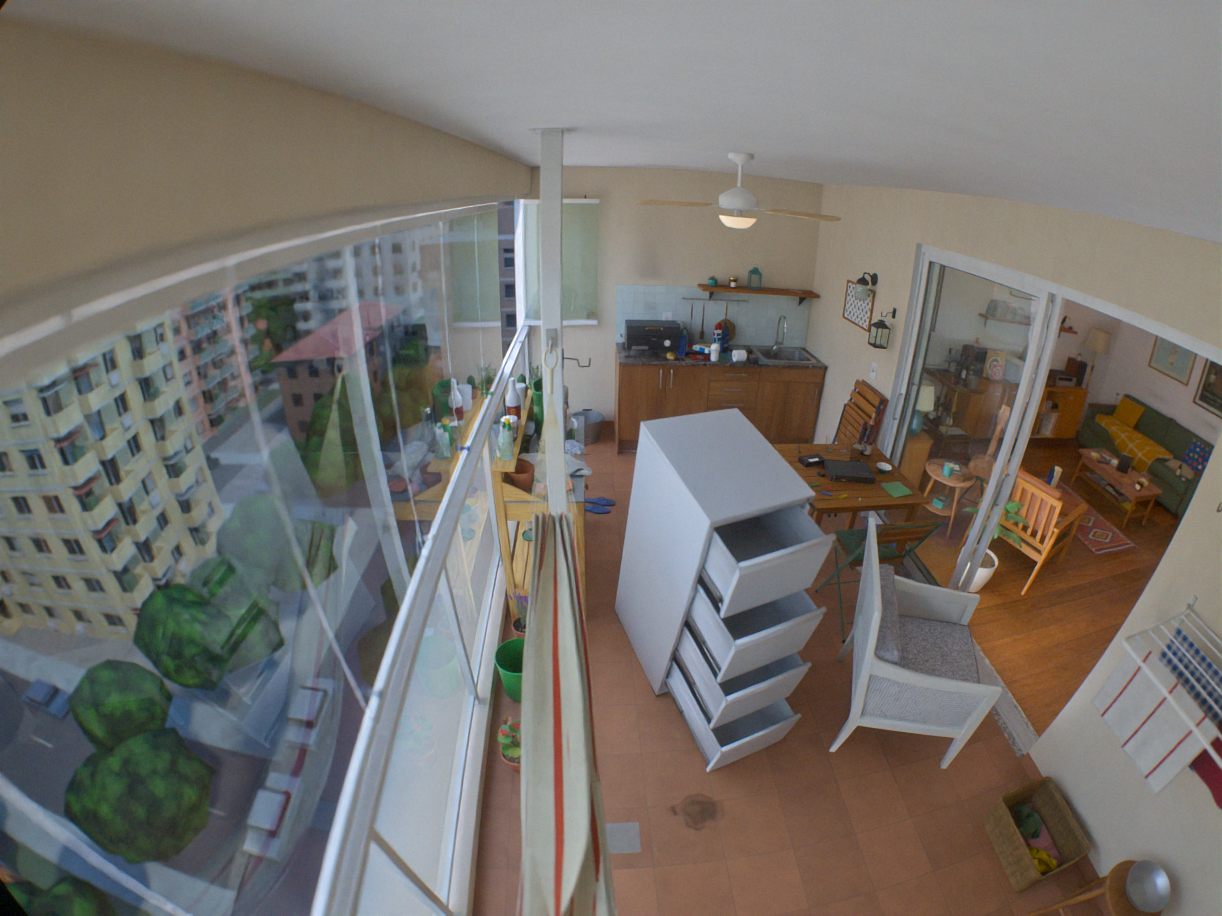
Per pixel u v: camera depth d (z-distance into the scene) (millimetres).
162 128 385
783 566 1796
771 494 1926
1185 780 990
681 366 4624
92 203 311
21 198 222
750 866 1709
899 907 1434
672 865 1731
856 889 1549
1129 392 5200
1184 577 1229
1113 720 1133
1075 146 710
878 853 1687
